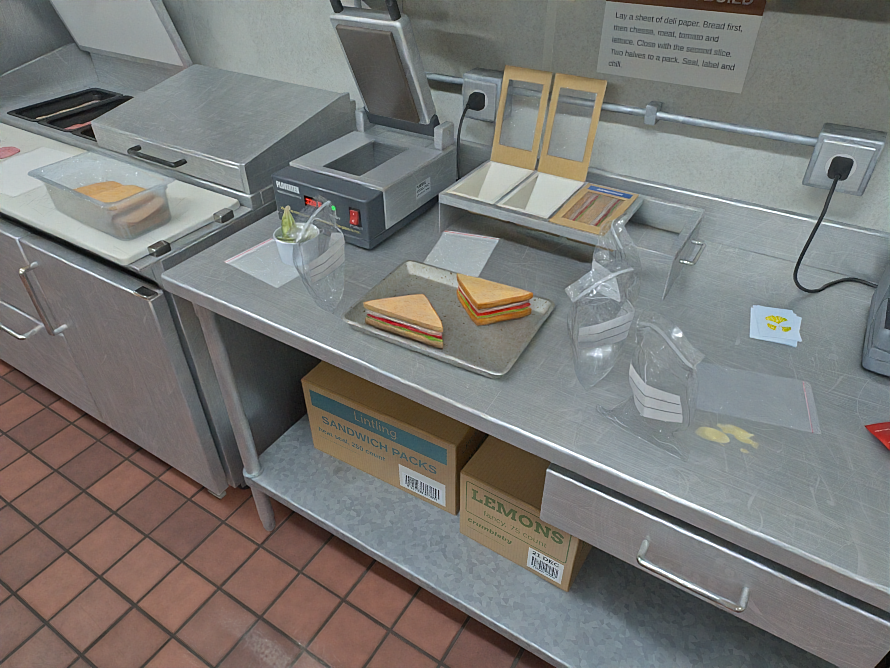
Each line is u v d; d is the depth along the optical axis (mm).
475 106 1442
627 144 1411
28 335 1870
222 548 1801
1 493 1965
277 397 1846
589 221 1252
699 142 1325
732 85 1231
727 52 1206
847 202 1233
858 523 799
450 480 1497
